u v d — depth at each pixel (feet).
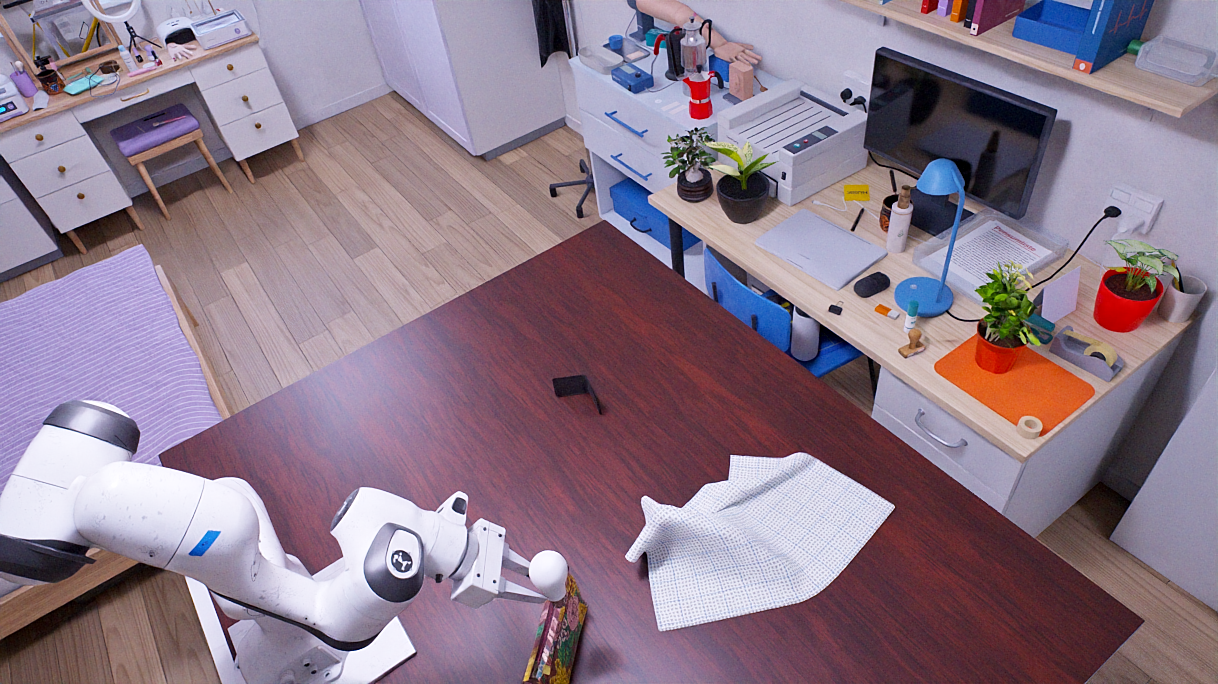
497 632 4.743
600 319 6.558
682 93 9.379
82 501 2.831
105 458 3.058
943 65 7.430
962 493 5.018
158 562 2.939
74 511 2.863
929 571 4.683
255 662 4.464
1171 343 6.596
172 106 13.915
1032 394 6.127
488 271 11.963
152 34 13.616
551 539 5.147
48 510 2.902
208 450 6.062
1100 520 7.953
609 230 7.396
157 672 8.039
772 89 8.666
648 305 6.607
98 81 12.428
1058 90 6.624
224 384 10.920
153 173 14.830
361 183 14.178
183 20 13.315
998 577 4.606
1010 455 5.883
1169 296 6.386
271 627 4.297
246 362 11.183
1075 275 6.506
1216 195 5.999
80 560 2.944
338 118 16.040
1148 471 7.736
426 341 6.628
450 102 13.676
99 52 13.322
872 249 7.476
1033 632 4.364
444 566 3.699
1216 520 6.694
